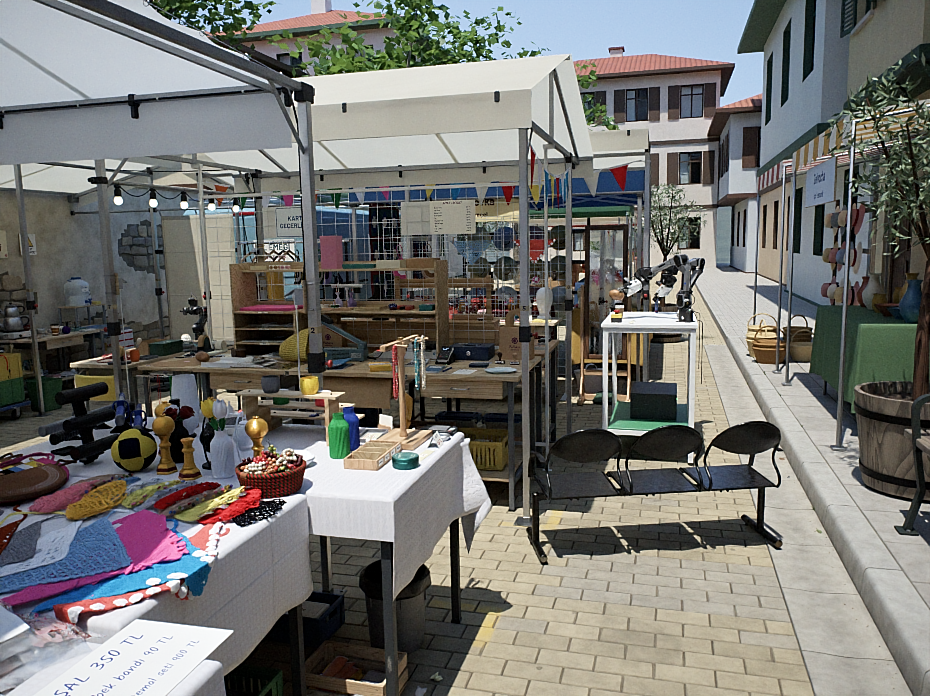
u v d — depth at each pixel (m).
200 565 1.631
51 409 6.873
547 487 3.468
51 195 8.101
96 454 2.466
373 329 4.963
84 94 3.152
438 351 4.537
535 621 2.881
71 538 1.816
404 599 2.621
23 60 2.901
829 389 6.516
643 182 6.918
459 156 5.899
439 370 4.129
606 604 3.006
